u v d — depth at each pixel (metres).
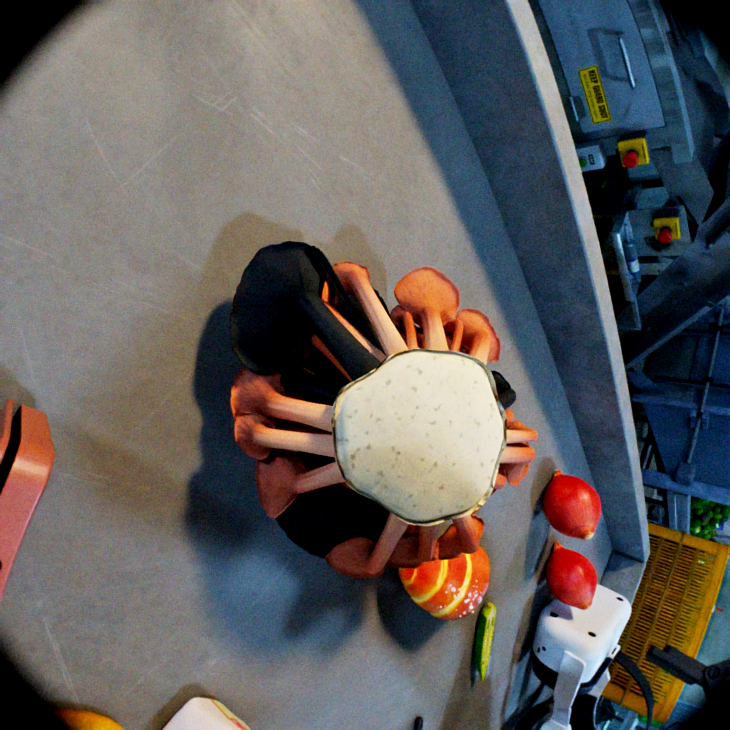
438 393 0.187
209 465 0.219
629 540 0.773
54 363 0.164
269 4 0.205
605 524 0.775
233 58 0.198
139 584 0.198
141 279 0.185
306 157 0.236
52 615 0.170
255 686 0.255
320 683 0.296
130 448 0.190
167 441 0.202
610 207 1.243
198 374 0.209
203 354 0.210
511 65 0.273
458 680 0.448
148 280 0.187
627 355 1.800
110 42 0.158
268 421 0.198
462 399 0.191
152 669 0.206
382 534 0.204
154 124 0.178
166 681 0.212
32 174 0.148
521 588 0.529
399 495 0.183
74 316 0.168
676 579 1.226
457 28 0.272
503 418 0.203
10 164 0.142
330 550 0.226
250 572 0.244
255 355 0.200
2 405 0.152
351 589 0.306
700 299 1.359
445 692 0.432
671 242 1.192
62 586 0.173
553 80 0.290
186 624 0.218
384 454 0.181
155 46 0.171
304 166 0.236
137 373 0.189
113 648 0.190
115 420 0.184
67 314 0.166
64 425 0.169
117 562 0.190
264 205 0.222
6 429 0.109
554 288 0.414
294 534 0.229
